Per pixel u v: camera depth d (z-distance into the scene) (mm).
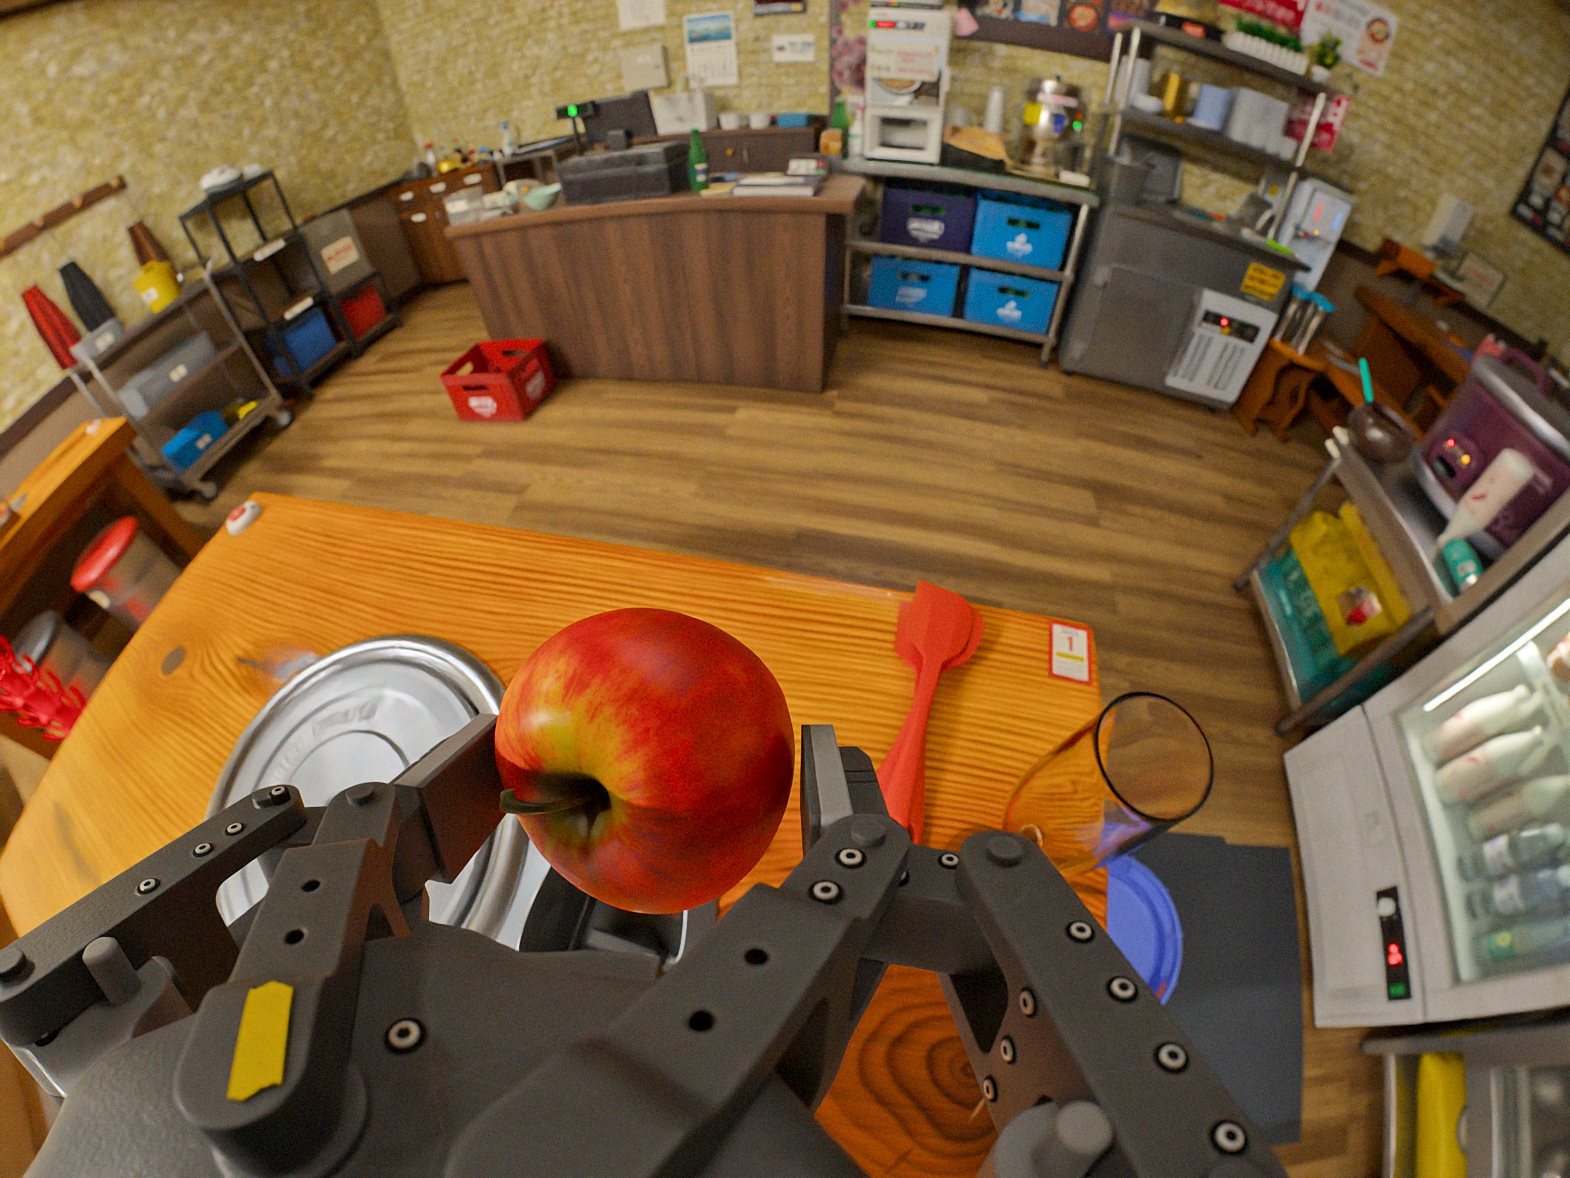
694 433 1854
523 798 97
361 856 53
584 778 97
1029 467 1691
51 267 1005
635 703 91
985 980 63
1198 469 1696
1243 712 1094
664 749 89
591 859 93
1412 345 1522
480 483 1758
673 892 91
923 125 1588
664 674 96
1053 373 2106
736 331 1838
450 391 1916
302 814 70
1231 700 1119
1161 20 1065
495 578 512
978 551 1463
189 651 465
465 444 1926
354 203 2524
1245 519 1527
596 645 98
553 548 533
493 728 107
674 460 1762
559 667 95
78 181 958
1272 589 1191
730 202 1439
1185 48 1194
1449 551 595
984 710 405
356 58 2018
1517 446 469
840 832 72
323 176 2238
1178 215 1437
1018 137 1585
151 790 352
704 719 93
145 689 430
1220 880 858
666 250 1631
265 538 584
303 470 1956
